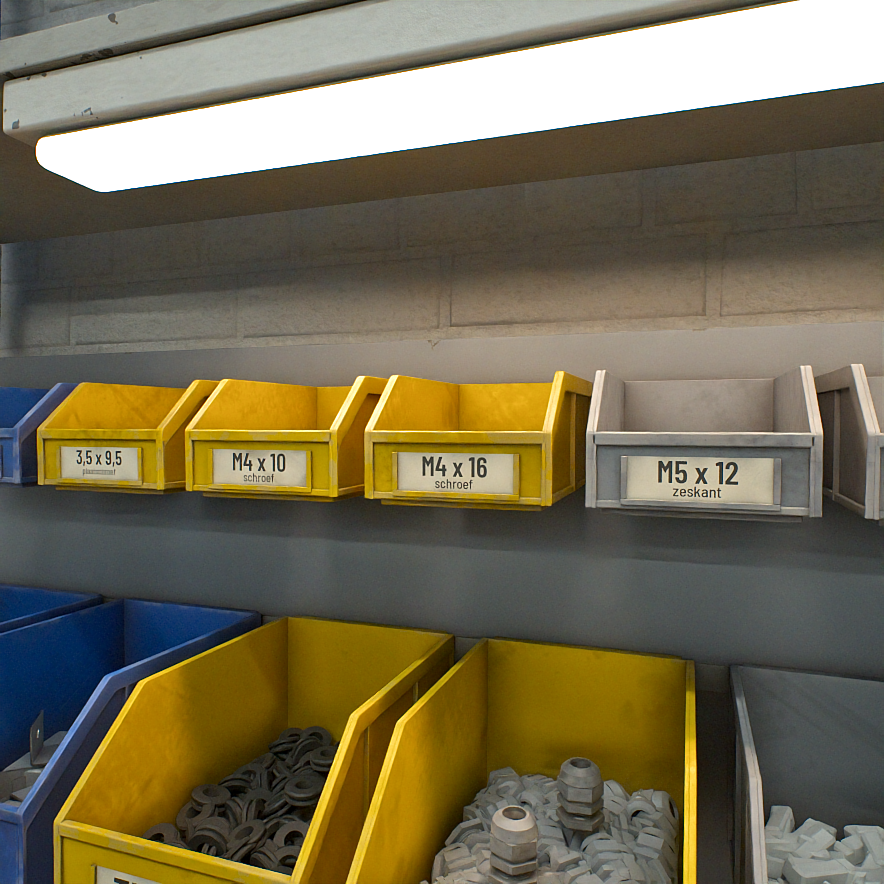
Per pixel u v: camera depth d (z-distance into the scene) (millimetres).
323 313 679
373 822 339
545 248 607
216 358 626
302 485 409
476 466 373
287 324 692
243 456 423
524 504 365
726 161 556
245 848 411
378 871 344
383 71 343
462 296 631
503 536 536
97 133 398
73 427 499
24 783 493
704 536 488
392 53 332
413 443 384
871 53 286
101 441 460
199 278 730
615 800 462
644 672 490
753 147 499
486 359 542
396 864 365
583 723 504
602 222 590
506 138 490
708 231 564
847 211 531
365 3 337
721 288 560
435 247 643
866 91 420
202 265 731
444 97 330
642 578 501
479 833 425
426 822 407
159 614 632
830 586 461
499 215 620
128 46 382
